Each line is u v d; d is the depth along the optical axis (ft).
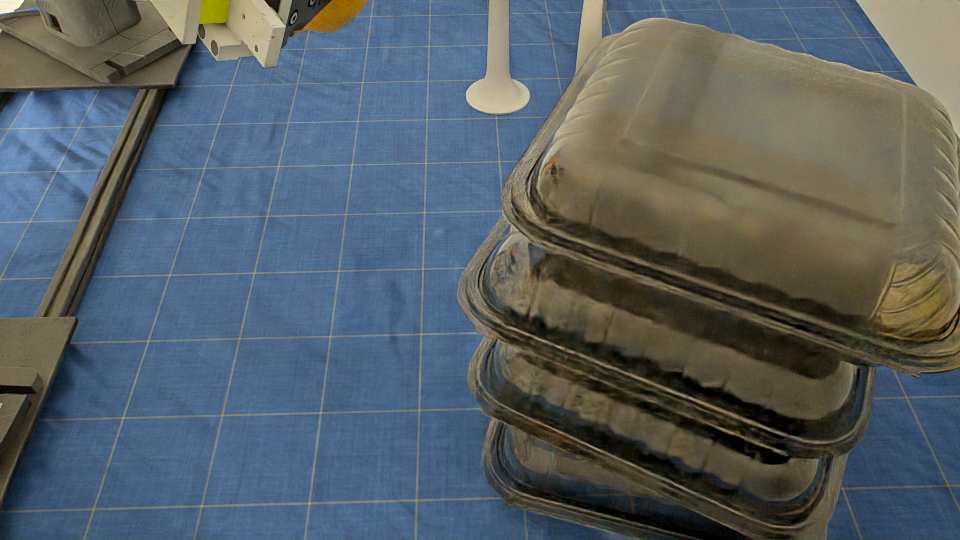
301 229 2.429
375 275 2.295
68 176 2.610
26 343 2.023
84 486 1.844
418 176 2.596
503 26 2.666
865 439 1.912
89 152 2.696
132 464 1.882
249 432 1.939
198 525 1.776
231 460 1.887
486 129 2.767
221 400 2.004
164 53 2.950
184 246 2.382
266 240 2.397
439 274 2.295
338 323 2.173
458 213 2.473
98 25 2.916
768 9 3.317
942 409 1.969
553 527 1.766
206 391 2.023
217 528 1.771
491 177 2.590
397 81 2.974
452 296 2.237
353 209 2.489
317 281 2.280
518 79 2.976
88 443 1.922
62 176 2.610
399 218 2.459
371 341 2.129
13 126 2.800
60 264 2.241
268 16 1.092
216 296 2.244
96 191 2.455
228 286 2.270
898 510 1.787
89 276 2.285
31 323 2.068
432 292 2.248
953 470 1.854
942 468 1.858
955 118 2.701
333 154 2.678
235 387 2.031
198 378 2.051
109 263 2.336
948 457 1.878
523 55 3.089
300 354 2.101
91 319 2.190
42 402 1.906
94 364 2.084
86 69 2.835
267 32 1.092
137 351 2.112
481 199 2.516
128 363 2.085
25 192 2.557
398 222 2.447
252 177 2.599
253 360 2.089
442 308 2.207
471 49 3.122
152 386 2.035
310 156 2.672
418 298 2.233
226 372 2.063
